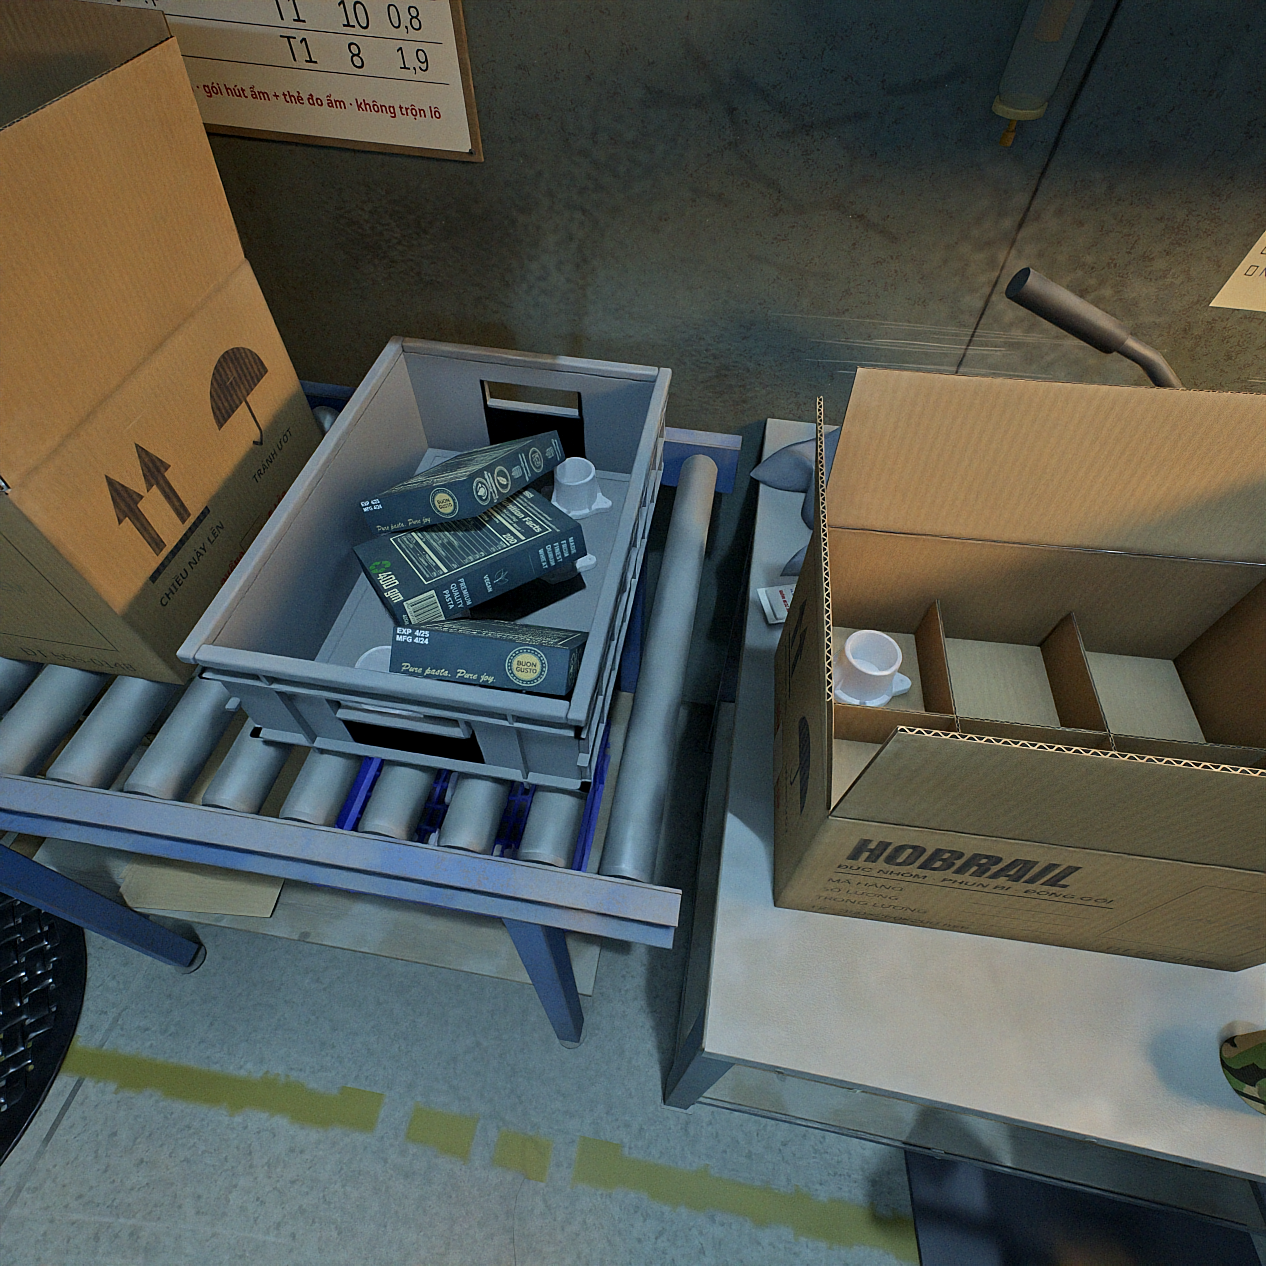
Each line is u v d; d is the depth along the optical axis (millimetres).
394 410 813
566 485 816
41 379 525
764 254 829
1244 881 441
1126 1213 1162
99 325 564
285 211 890
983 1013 557
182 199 620
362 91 765
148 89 564
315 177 852
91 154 528
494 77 741
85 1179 1181
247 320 732
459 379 828
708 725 1684
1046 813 391
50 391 534
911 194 758
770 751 686
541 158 792
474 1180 1181
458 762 642
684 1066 855
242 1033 1300
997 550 593
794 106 716
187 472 680
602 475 894
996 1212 1157
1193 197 724
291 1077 1261
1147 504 549
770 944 583
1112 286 797
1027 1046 545
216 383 701
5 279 485
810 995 562
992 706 640
